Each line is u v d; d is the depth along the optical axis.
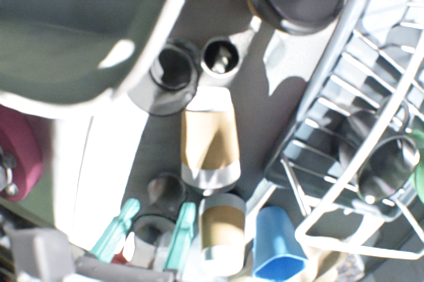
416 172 0.220
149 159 0.301
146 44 0.093
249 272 0.365
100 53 0.159
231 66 0.203
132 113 0.270
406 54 0.210
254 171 0.304
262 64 0.238
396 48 0.208
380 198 0.221
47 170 0.303
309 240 0.193
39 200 0.339
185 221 0.221
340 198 0.318
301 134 0.271
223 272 0.246
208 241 0.251
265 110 0.263
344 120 0.252
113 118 0.274
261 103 0.259
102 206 0.350
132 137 0.286
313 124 0.260
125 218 0.227
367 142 0.143
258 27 0.219
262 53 0.232
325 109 0.254
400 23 0.190
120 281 0.138
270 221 0.299
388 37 0.204
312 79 0.232
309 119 0.261
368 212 0.318
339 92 0.243
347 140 0.234
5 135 0.224
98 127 0.281
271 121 0.269
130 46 0.103
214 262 0.234
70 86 0.113
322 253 0.353
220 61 0.156
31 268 0.071
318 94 0.246
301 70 0.238
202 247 0.254
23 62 0.127
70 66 0.135
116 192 0.332
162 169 0.308
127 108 0.267
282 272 0.283
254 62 0.237
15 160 0.241
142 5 0.094
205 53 0.214
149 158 0.300
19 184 0.263
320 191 0.311
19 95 0.113
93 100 0.111
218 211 0.278
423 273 0.319
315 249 0.349
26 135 0.255
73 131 0.269
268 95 0.254
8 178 0.254
